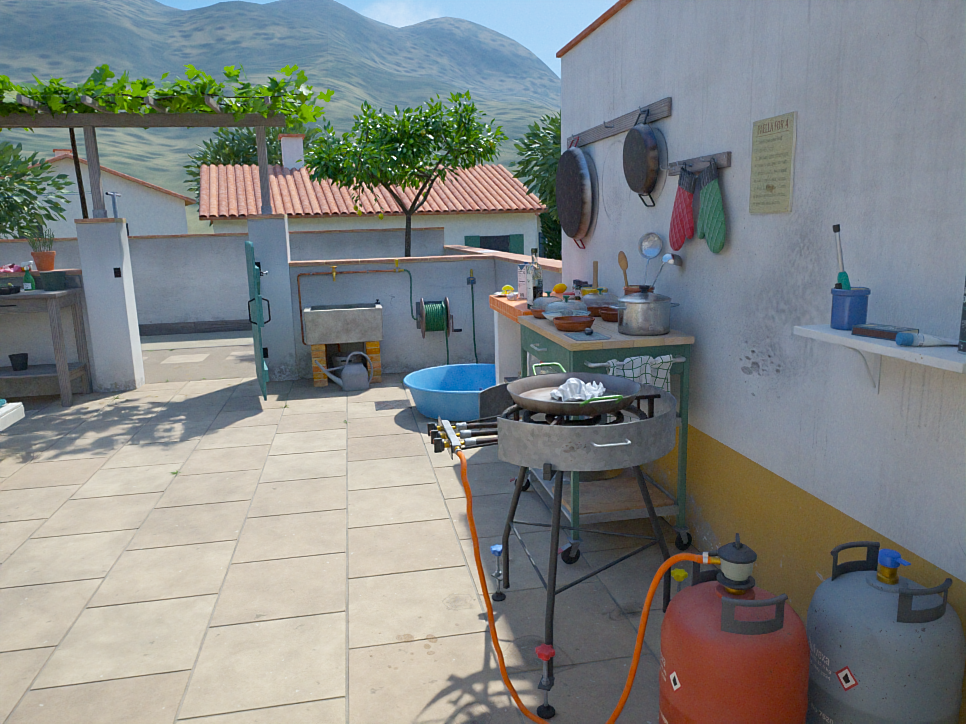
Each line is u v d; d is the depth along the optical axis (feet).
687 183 8.299
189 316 29.476
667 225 9.306
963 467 4.961
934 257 5.096
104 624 7.682
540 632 7.304
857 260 5.870
